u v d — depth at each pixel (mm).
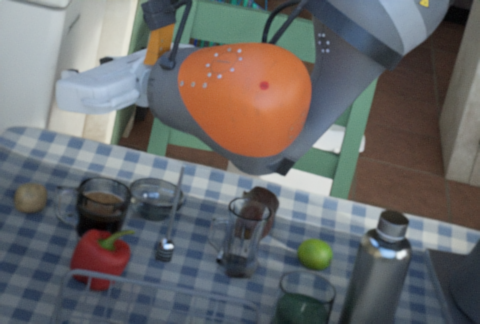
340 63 1452
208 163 3840
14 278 1727
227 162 3874
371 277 1660
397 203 3860
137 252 1858
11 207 1901
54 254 1805
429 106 4661
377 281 1659
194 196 2057
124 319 1692
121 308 1714
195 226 1966
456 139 4048
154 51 1498
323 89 1481
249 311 1775
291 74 1374
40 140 2118
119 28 3247
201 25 2383
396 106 4592
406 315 1854
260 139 1378
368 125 4374
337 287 1886
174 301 1758
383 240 1660
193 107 1411
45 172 2025
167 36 1501
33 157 2063
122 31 3248
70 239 1852
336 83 1467
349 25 1415
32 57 2639
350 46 1429
